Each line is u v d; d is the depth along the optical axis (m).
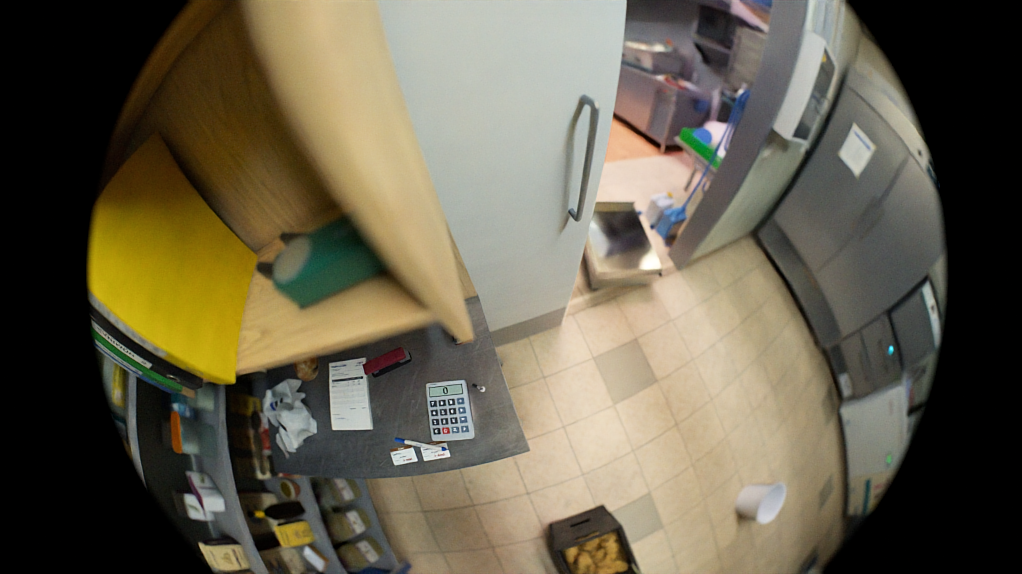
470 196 0.486
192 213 0.129
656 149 2.484
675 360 1.252
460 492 0.944
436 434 0.477
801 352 1.066
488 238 0.610
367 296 0.229
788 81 0.345
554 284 0.943
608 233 1.543
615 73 0.331
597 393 1.209
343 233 0.207
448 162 0.405
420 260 0.158
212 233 0.175
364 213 0.110
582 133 0.434
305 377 0.531
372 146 0.106
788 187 1.185
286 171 0.233
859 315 0.543
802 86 0.299
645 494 0.854
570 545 0.561
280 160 0.216
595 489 0.917
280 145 0.200
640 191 2.052
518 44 0.261
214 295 0.170
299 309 0.221
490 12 0.208
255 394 0.686
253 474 0.377
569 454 1.043
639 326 1.393
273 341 0.201
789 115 0.443
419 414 0.525
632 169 2.239
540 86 0.332
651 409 1.121
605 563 0.520
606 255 1.451
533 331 1.337
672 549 0.584
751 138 0.689
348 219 0.218
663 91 1.871
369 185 0.099
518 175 0.481
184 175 0.101
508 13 0.214
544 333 1.419
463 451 0.476
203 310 0.143
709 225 1.176
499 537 0.786
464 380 0.554
